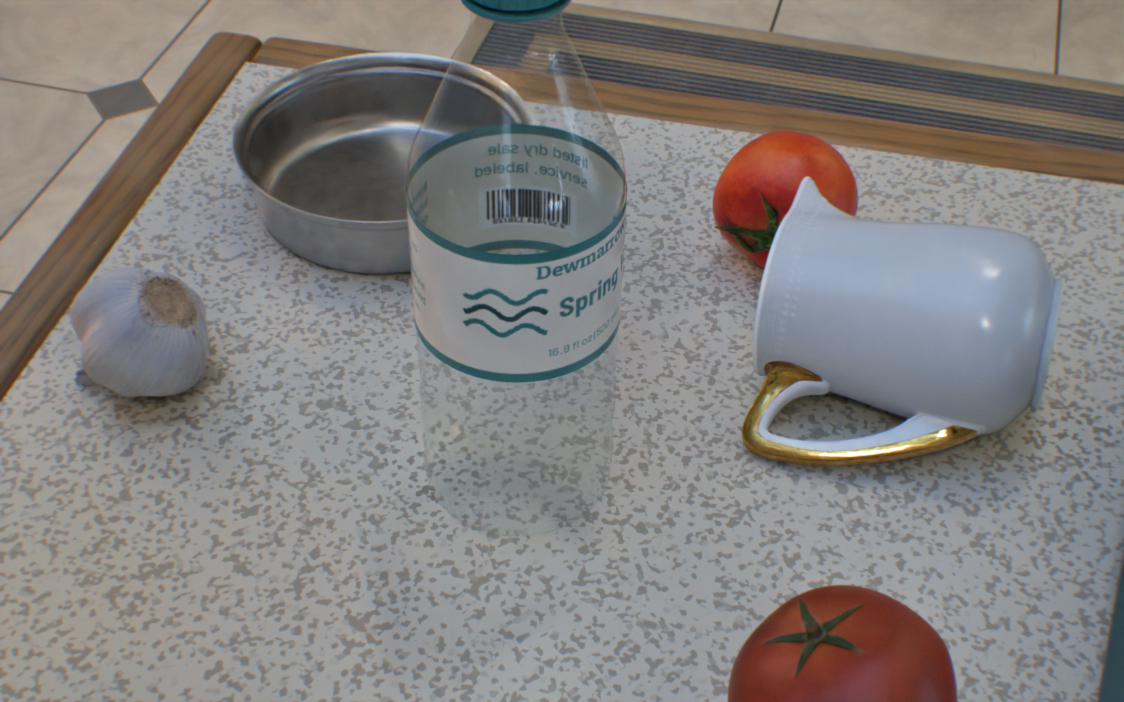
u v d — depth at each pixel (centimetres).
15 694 47.6
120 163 68.2
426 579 51.3
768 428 55.9
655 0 230.3
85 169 195.7
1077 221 66.7
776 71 216.3
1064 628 50.4
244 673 48.4
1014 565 52.3
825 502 54.3
